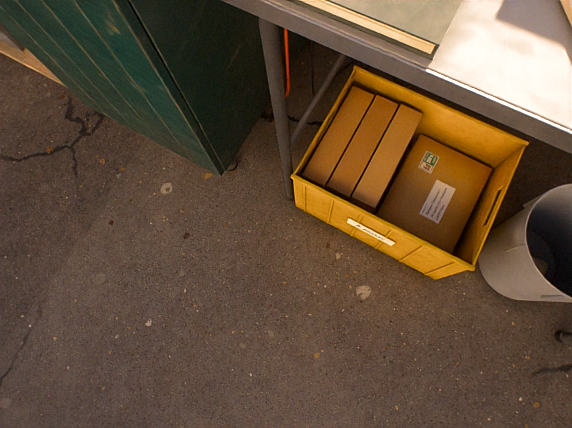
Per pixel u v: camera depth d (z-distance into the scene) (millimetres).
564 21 336
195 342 987
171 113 721
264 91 984
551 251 1003
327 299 1001
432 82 338
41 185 1126
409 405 925
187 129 761
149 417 944
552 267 993
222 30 676
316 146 914
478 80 325
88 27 555
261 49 853
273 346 975
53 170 1138
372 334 972
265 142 1131
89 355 990
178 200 1094
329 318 988
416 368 946
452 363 946
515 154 861
